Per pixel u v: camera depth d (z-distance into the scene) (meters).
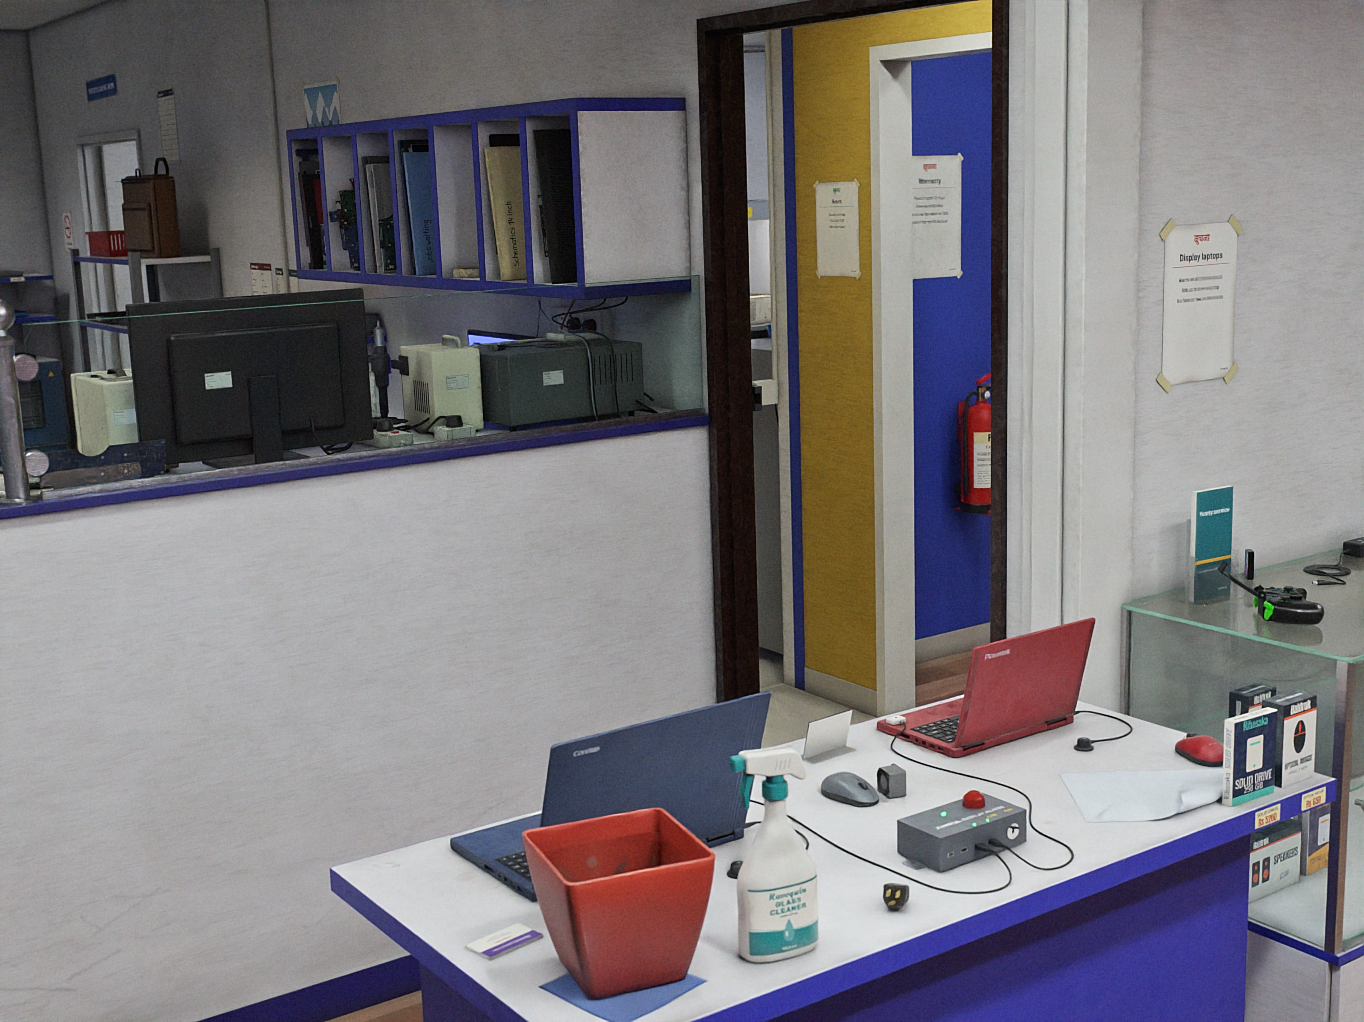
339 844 3.601
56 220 8.432
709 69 3.818
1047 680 2.867
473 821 3.785
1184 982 2.649
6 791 3.182
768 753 2.062
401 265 4.591
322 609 3.501
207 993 3.474
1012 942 2.399
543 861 2.025
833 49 5.264
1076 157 2.958
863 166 5.225
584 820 2.139
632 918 1.985
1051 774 2.715
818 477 5.623
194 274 6.860
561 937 2.046
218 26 6.263
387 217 4.740
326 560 3.490
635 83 4.072
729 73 3.836
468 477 3.654
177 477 3.306
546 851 2.122
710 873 2.008
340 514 3.494
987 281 6.070
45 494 3.166
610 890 1.961
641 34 4.023
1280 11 3.207
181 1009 3.447
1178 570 3.268
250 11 5.990
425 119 4.351
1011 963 2.404
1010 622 3.274
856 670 5.599
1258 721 2.555
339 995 3.648
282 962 3.563
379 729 3.617
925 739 2.853
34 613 3.165
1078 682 2.921
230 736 3.424
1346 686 2.790
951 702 3.045
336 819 3.588
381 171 4.724
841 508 5.546
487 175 4.148
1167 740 2.856
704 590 4.069
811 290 5.517
